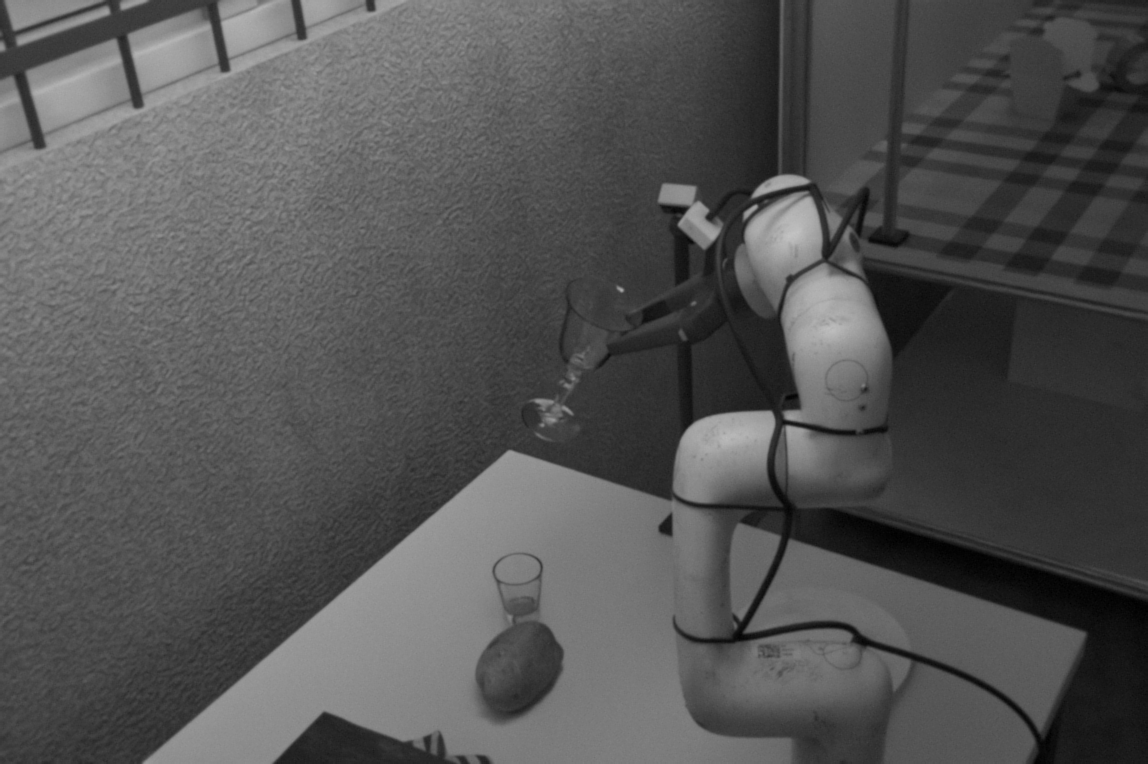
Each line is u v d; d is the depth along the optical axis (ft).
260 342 5.259
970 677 3.727
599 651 5.121
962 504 9.212
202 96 4.722
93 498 4.731
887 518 9.295
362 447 5.964
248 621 5.588
